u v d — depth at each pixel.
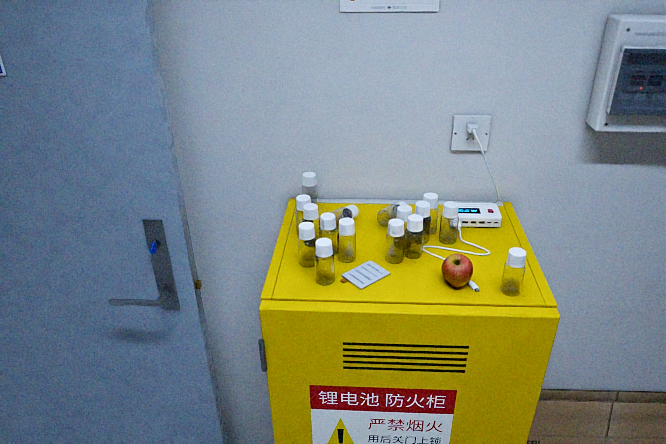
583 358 1.597
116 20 0.960
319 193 1.371
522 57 1.167
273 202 1.394
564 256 1.419
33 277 1.280
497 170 1.307
